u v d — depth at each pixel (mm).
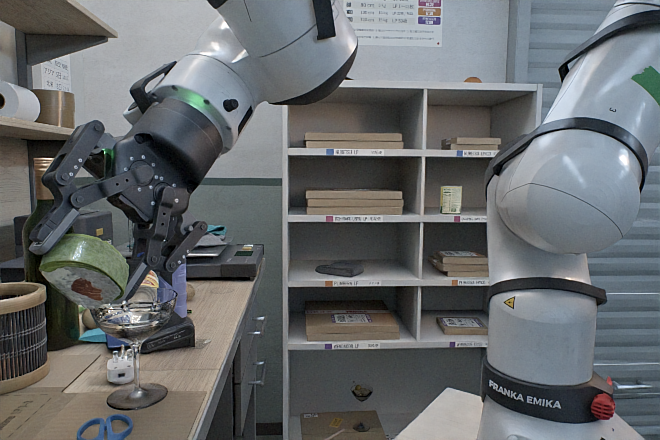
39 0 1152
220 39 459
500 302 515
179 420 552
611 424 489
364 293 2074
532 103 1668
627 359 2138
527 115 1705
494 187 537
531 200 417
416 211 1718
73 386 640
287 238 1634
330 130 1989
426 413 701
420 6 1975
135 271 385
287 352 1677
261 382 1268
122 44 1917
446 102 1929
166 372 687
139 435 519
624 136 421
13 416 556
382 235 2051
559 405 478
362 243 2049
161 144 395
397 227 2048
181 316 775
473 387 2154
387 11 1969
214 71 432
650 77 438
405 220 1657
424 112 1627
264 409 2121
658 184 2085
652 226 2087
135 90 435
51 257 336
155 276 991
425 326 1877
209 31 468
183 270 772
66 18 1288
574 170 398
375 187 2027
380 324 1726
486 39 2009
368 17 1966
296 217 1631
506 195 467
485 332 1780
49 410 570
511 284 512
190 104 422
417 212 1704
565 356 481
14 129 1079
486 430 538
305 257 2040
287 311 1661
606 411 462
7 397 602
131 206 387
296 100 462
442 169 2037
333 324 1722
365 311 1881
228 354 761
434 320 1954
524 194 425
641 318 2121
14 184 1402
